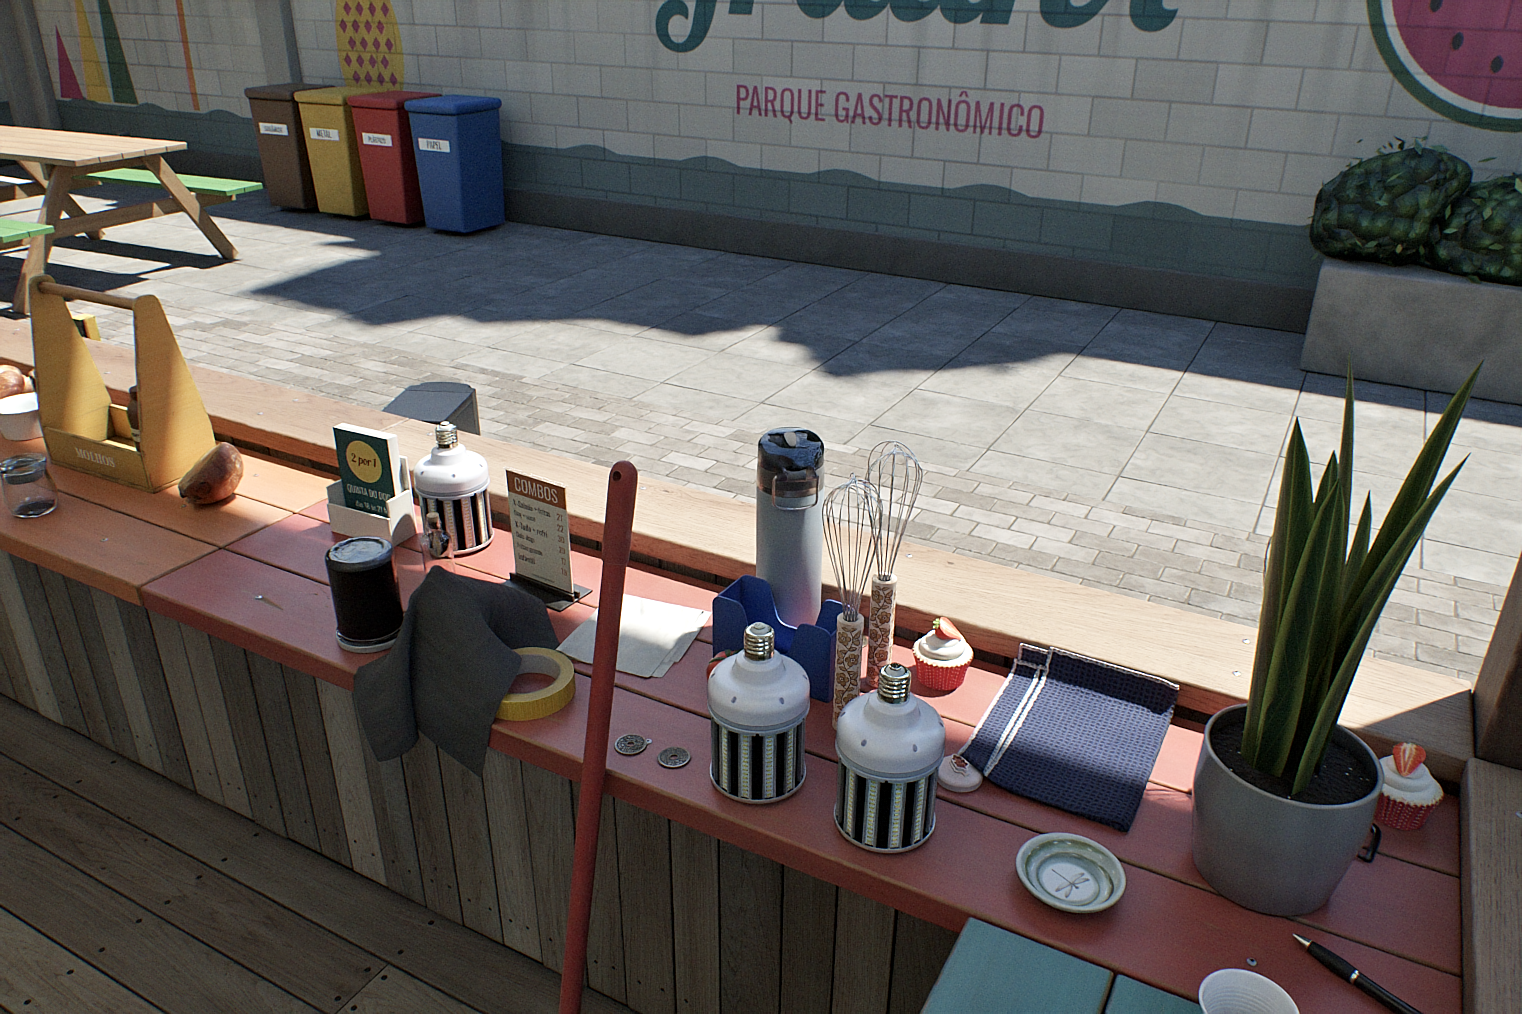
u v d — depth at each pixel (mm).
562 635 1381
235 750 2345
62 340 1795
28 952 2106
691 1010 1925
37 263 5898
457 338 5581
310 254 7127
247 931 2164
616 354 5379
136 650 2386
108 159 5929
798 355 5406
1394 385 5135
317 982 2058
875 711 1012
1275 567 895
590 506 1594
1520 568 1124
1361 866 1040
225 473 1667
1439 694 1204
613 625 1098
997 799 1119
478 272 6765
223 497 1690
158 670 2373
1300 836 925
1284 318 5846
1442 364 4994
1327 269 5072
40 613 2544
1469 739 1133
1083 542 3686
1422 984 918
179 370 1721
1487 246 4794
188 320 5806
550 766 1194
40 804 2477
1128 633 1308
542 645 1358
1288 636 903
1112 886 996
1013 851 1054
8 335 2280
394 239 7530
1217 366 5344
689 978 1893
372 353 5355
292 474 1800
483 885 2088
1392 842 1069
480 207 7614
